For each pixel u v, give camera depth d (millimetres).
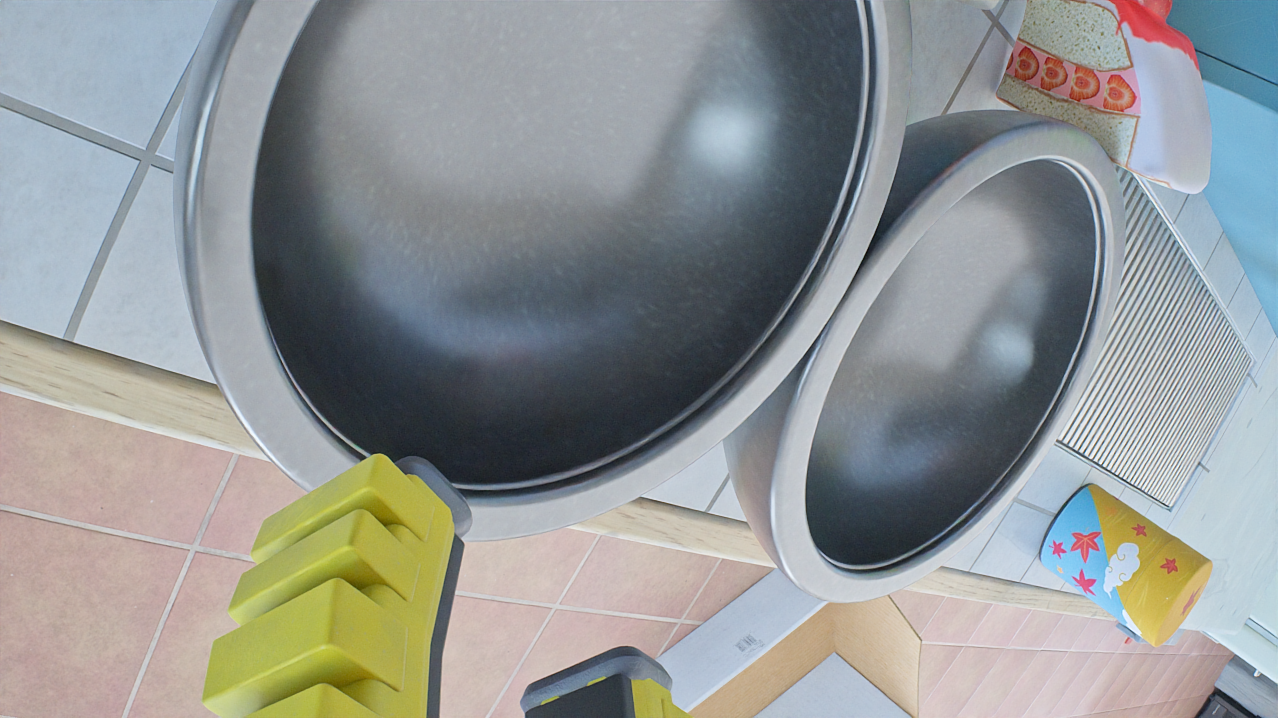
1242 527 1434
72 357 289
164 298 301
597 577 1988
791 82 331
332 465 254
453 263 332
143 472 1328
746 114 342
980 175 358
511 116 327
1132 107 410
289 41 200
